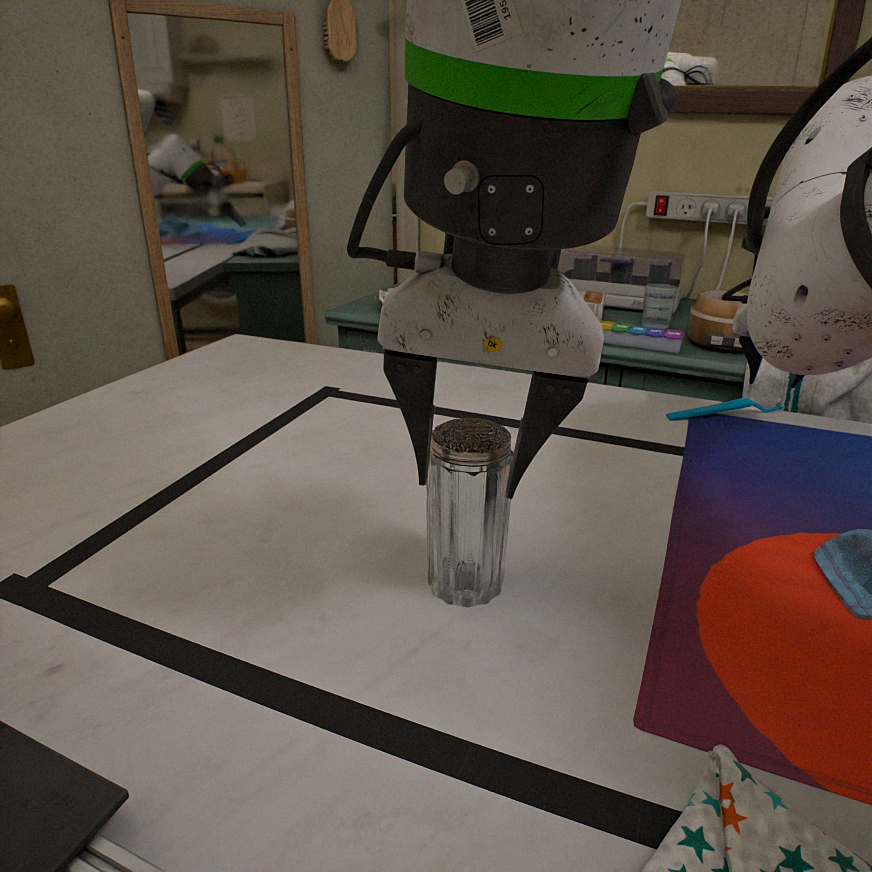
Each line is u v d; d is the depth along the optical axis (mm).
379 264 1508
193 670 390
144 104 1103
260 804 309
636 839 293
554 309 301
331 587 468
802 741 342
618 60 203
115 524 542
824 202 384
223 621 432
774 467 651
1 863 251
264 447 687
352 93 1317
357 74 1308
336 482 617
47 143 1046
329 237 1410
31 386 1171
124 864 260
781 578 479
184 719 356
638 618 439
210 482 614
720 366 867
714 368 869
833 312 362
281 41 1193
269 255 1340
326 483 614
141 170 1135
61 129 1050
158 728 349
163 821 299
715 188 1177
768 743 341
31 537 521
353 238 298
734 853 267
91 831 268
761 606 449
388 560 500
